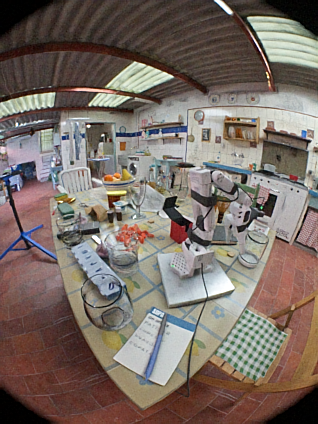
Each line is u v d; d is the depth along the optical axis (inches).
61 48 23.44
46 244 58.53
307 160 54.52
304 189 48.80
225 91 80.08
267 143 73.57
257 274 13.08
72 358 18.41
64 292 37.20
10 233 61.20
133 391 3.87
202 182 10.51
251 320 17.12
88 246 15.87
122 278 13.26
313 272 38.32
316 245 47.53
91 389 11.80
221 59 45.82
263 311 30.86
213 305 10.41
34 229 60.66
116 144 180.23
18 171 41.09
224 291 11.01
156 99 126.78
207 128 104.81
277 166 73.20
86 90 81.57
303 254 51.36
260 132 74.53
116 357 6.10
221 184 10.66
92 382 13.79
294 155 61.09
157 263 15.49
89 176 72.93
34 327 22.09
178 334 8.06
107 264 14.87
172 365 5.78
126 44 38.80
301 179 61.62
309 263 44.28
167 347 7.10
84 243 16.31
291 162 64.31
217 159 101.33
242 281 12.52
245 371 8.87
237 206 14.14
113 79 79.28
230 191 11.25
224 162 104.35
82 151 153.59
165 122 126.77
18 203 108.98
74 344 22.37
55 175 162.27
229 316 9.16
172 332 8.23
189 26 24.00
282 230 63.44
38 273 41.47
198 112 104.89
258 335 14.03
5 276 33.74
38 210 94.75
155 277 13.62
